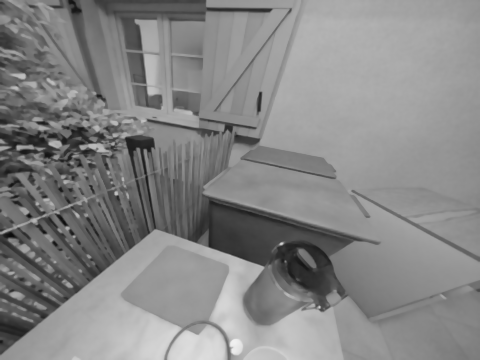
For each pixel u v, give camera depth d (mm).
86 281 389
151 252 412
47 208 255
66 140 507
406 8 848
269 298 233
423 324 916
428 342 840
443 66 917
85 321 274
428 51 904
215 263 404
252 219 557
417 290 717
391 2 852
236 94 1246
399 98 1046
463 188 1211
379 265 857
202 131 1622
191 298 325
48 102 441
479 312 1026
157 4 1339
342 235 464
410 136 1137
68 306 290
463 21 817
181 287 342
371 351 775
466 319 975
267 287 232
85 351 244
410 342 829
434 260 670
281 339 288
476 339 883
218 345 269
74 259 335
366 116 1150
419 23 861
